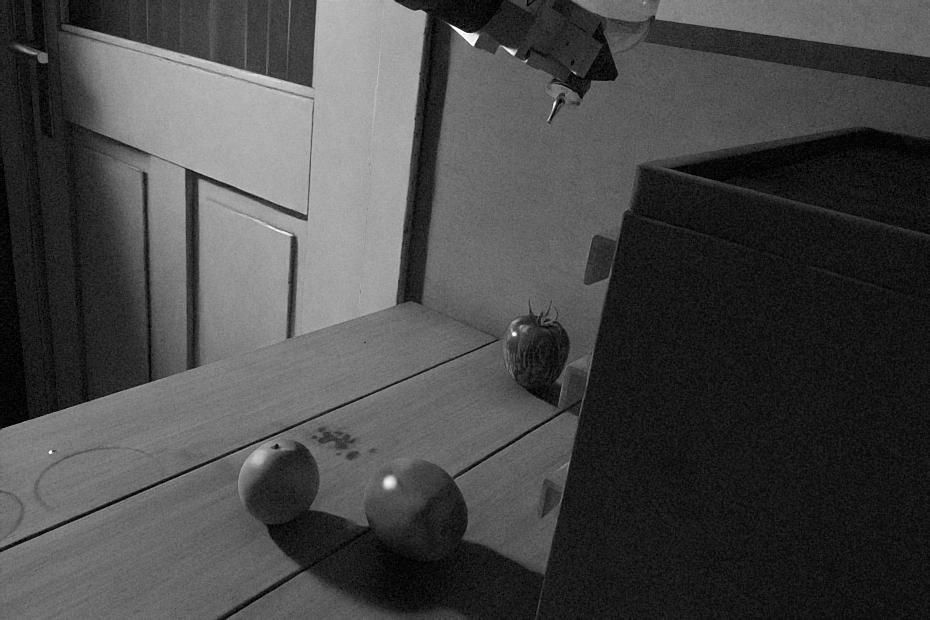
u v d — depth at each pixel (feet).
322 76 2.872
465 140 2.474
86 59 3.898
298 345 2.321
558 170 2.285
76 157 4.276
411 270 2.755
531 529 1.652
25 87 4.333
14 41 3.968
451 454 1.881
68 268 4.563
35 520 1.478
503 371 2.341
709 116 1.972
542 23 1.399
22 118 4.392
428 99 2.530
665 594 0.964
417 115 2.532
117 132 3.871
